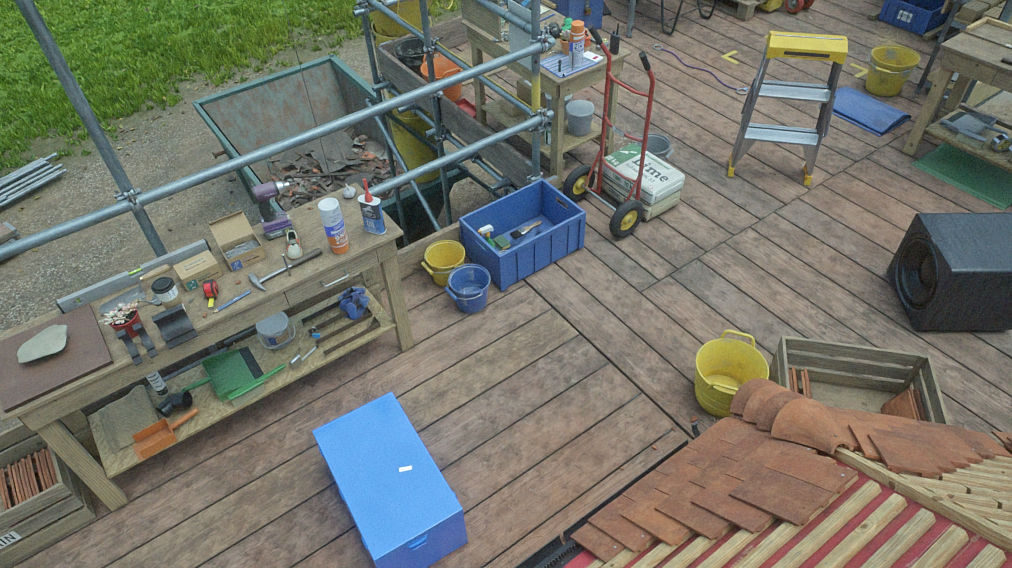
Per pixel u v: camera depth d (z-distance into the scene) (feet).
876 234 13.267
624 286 12.570
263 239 9.892
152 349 8.503
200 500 9.941
